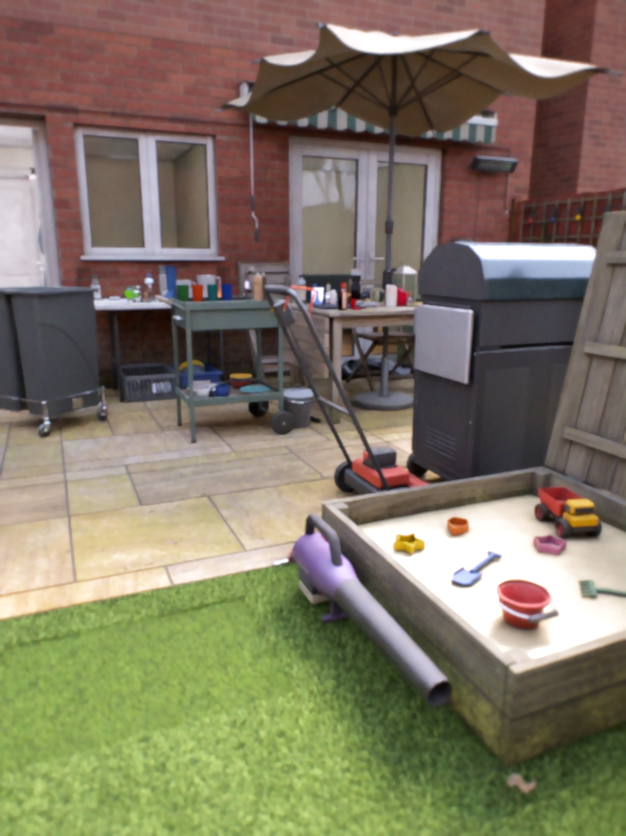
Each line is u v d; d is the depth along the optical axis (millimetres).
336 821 1205
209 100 4963
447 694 1377
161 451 3490
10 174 7345
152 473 3132
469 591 1760
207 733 1428
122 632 1820
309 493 2875
